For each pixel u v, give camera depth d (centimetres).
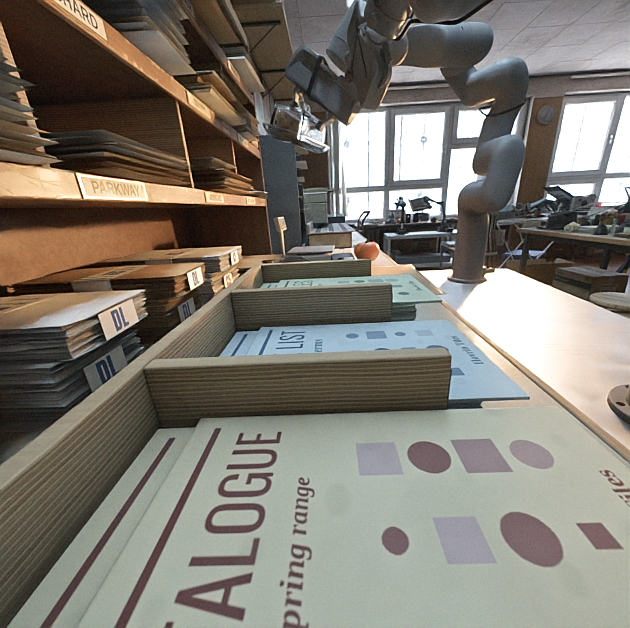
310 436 16.1
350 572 10.0
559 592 9.2
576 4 304.2
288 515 12.0
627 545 10.4
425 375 17.3
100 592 9.8
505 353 34.3
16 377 23.9
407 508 12.0
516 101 82.1
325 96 71.5
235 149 85.0
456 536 10.9
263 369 17.3
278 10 167.7
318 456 14.8
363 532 11.2
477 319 69.6
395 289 40.1
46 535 11.3
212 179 53.5
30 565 10.7
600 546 10.4
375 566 10.2
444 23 50.7
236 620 9.0
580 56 419.8
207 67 66.0
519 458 14.1
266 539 11.2
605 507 11.7
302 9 289.2
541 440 15.0
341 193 542.0
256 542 11.1
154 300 40.1
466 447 14.8
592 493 12.2
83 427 13.2
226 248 66.6
